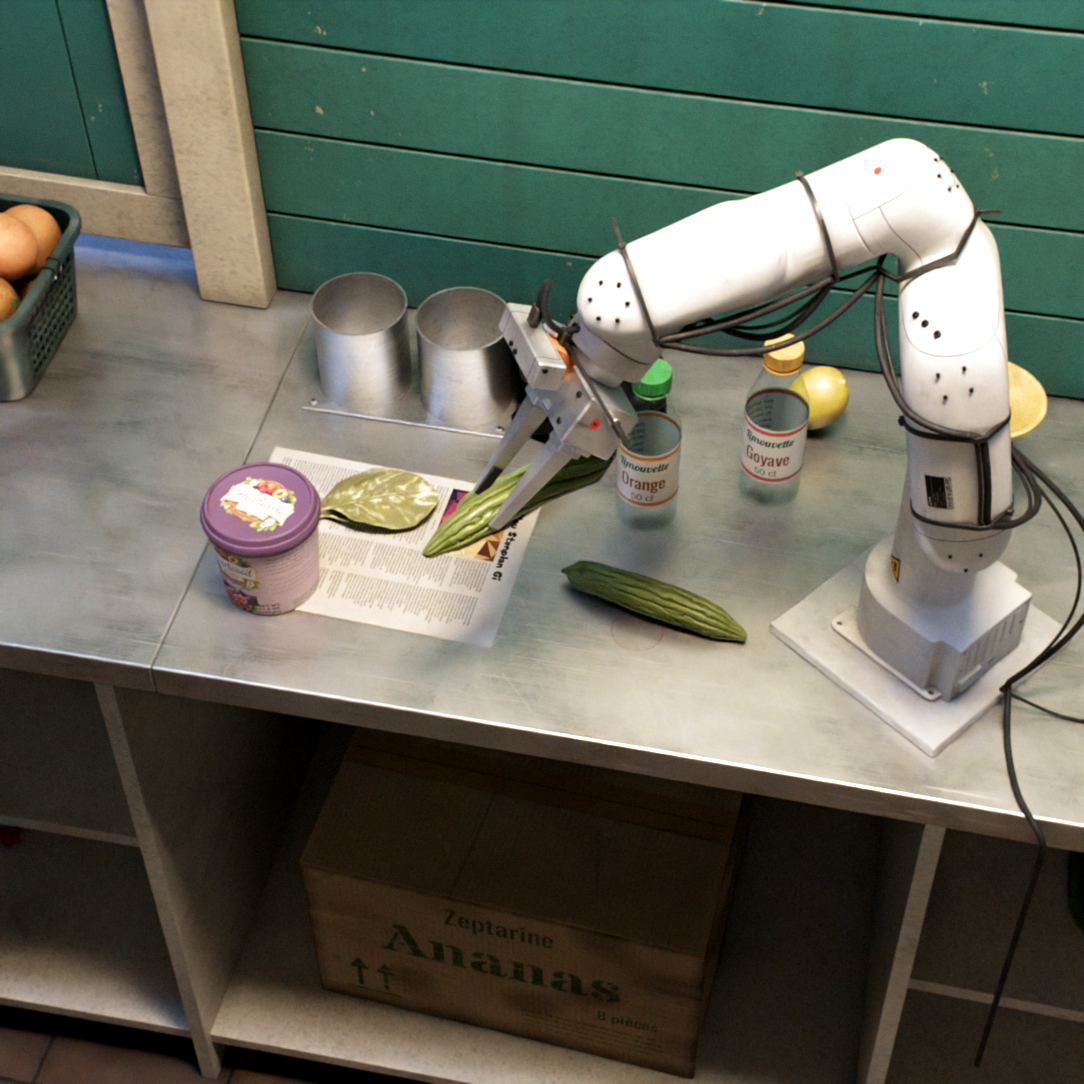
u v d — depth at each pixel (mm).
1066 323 2031
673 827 2348
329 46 1976
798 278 1519
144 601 1907
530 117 1978
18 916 2613
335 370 2054
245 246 2139
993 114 1868
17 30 2074
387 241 2138
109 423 2077
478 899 2280
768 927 2601
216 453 2047
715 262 1479
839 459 2044
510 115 1981
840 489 2014
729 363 2146
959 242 1489
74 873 2657
